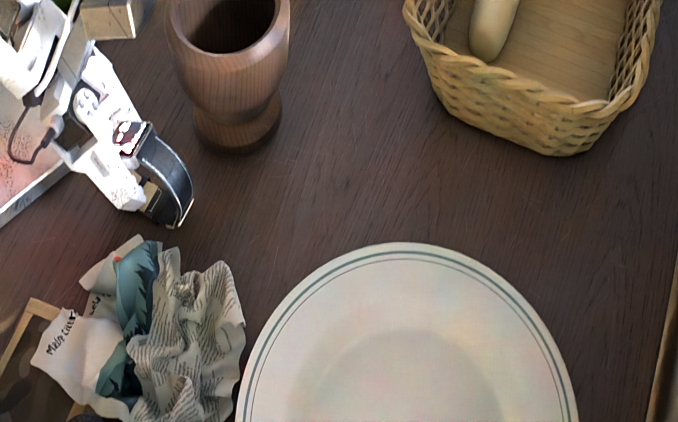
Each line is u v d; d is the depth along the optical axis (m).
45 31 0.707
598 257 0.776
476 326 0.728
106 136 0.721
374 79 0.866
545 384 0.699
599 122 0.762
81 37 0.688
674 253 0.777
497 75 0.753
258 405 0.692
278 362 0.709
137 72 0.872
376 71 0.871
